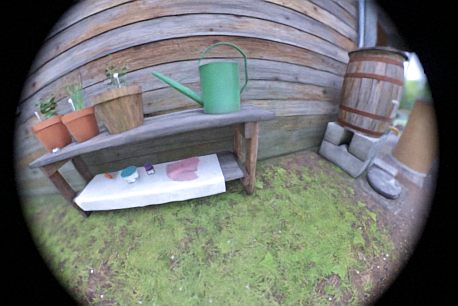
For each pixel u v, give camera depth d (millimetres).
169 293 306
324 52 745
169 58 583
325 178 840
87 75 452
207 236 563
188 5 436
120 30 402
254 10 517
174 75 646
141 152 830
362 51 468
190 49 589
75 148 354
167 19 457
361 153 689
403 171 651
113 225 562
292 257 418
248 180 725
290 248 460
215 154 906
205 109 570
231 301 291
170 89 685
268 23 580
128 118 450
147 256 439
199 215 685
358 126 691
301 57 748
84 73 437
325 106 1058
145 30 453
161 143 845
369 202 539
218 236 563
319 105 1032
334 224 503
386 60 349
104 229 523
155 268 394
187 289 329
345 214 532
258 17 546
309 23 597
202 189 657
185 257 460
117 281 296
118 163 816
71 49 323
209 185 655
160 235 554
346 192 671
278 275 362
